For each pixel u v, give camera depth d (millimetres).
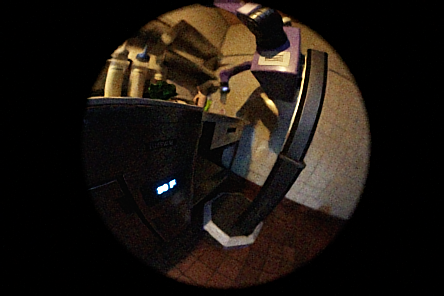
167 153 229
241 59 949
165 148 218
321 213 714
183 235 500
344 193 539
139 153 158
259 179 1156
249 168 1204
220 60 1094
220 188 1144
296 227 664
